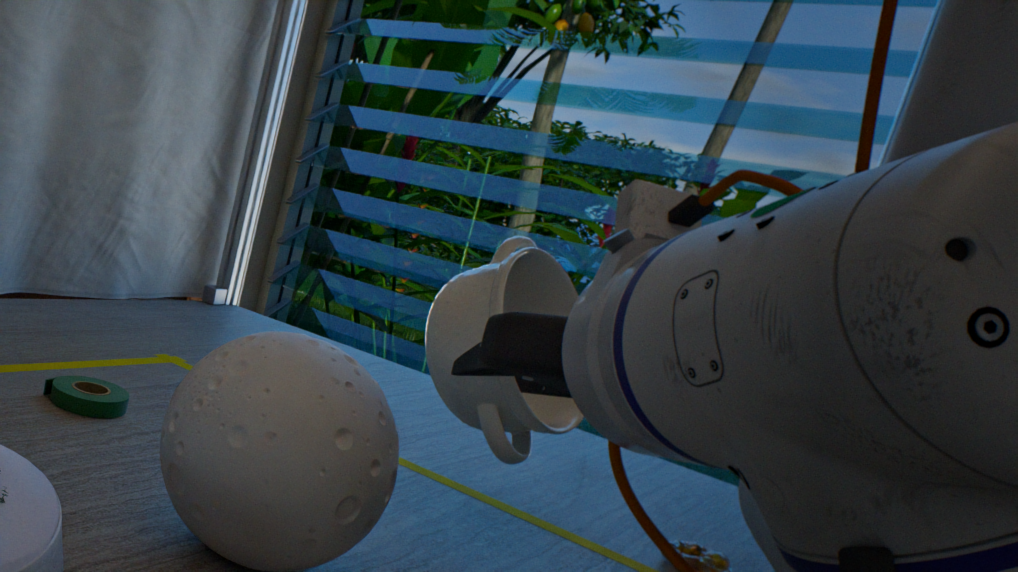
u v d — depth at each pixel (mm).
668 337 321
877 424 242
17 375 850
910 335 224
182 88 1280
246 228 1433
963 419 221
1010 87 346
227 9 1299
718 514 861
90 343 1028
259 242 2007
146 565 530
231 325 1298
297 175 1978
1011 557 251
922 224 225
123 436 742
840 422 255
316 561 520
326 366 509
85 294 1285
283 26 1339
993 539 254
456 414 648
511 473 858
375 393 519
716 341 294
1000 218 219
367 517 509
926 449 234
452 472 824
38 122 1150
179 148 1316
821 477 278
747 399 287
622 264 384
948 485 248
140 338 1102
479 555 645
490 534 690
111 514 590
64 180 1208
